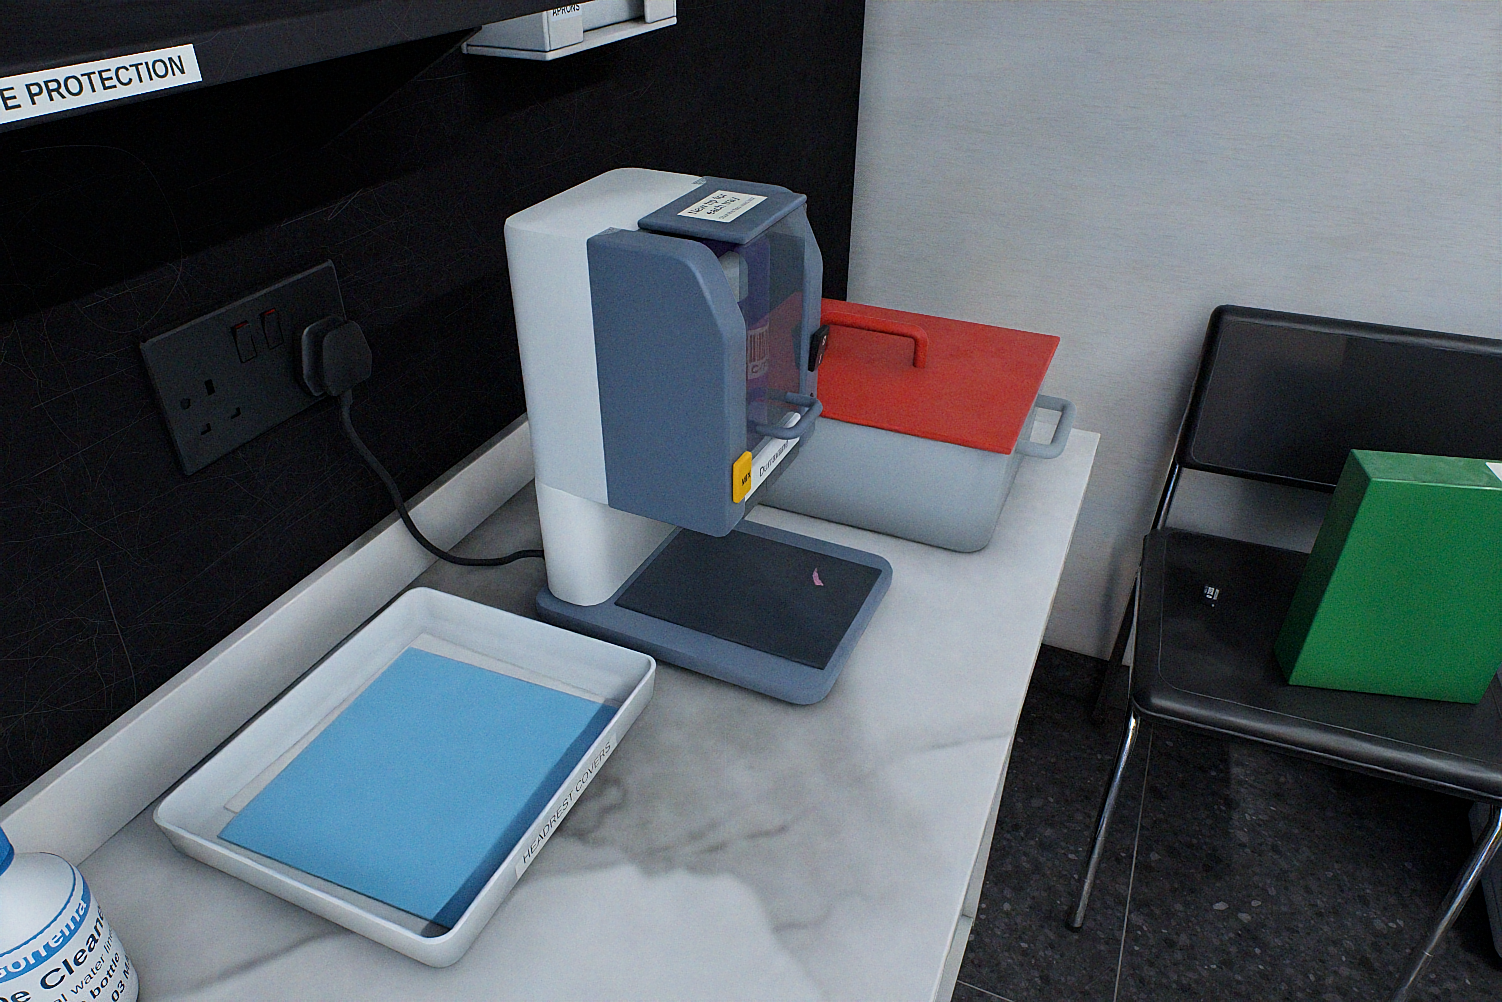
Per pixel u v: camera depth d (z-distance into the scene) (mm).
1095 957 1516
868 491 835
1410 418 1391
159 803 573
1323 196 1392
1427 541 1153
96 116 501
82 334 519
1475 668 1236
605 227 591
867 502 841
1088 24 1400
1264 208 1428
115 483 555
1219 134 1404
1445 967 1506
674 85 1028
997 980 1484
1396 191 1355
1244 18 1325
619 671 696
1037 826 1718
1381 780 1805
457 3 476
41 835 549
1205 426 1488
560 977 521
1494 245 1342
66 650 551
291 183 618
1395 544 1162
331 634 725
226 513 630
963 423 790
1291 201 1410
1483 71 1255
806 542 813
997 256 1614
